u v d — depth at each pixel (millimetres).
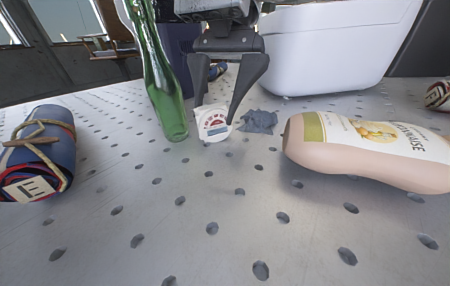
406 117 276
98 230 142
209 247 123
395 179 133
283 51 334
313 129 152
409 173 126
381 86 431
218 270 111
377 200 147
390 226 127
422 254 110
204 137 237
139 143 268
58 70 2107
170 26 349
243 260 115
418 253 111
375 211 138
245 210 148
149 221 146
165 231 137
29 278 115
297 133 157
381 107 318
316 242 121
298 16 289
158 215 150
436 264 104
